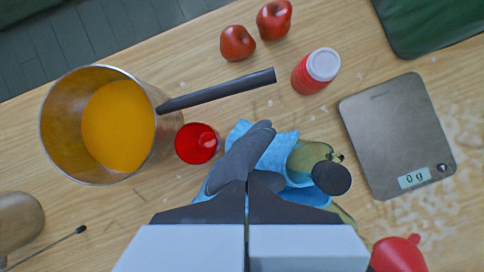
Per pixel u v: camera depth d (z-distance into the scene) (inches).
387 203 13.86
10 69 51.59
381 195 13.17
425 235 13.80
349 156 13.90
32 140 14.74
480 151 13.57
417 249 13.22
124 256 2.05
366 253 2.09
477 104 13.52
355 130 13.16
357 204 13.94
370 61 13.73
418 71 13.62
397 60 13.66
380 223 13.91
